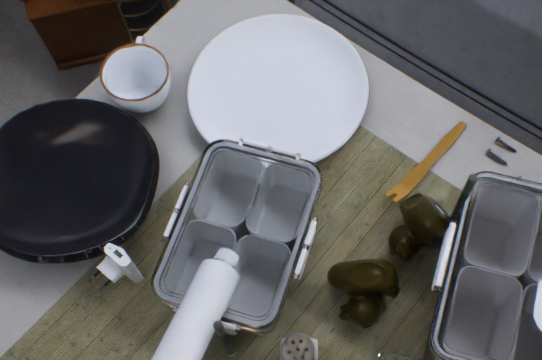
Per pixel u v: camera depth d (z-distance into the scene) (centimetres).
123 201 88.2
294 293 84.5
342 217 88.6
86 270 86.6
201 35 101.4
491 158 91.5
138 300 84.7
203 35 101.4
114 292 85.2
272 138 92.8
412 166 91.4
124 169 90.2
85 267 86.8
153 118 95.7
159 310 84.1
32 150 91.1
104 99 97.2
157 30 101.9
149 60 95.6
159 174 92.0
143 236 88.3
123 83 96.2
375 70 98.0
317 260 86.2
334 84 96.1
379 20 178.1
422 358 80.7
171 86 97.8
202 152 93.3
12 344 83.0
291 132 93.1
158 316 83.8
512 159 91.4
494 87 168.3
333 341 81.8
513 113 170.7
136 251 87.4
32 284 86.1
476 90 174.4
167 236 80.5
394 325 82.4
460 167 91.1
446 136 92.6
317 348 75.1
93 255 82.2
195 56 99.9
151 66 96.2
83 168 90.7
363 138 93.4
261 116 94.2
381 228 87.8
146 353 81.9
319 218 88.6
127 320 83.7
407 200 84.5
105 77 92.7
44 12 168.9
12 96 184.7
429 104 95.3
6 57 189.9
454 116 94.4
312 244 87.1
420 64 178.3
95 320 83.8
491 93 170.8
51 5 169.8
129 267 80.4
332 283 80.1
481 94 173.3
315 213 88.9
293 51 98.7
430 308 83.2
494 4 148.4
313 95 95.4
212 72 97.1
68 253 81.9
